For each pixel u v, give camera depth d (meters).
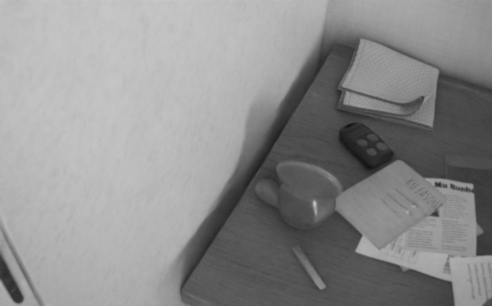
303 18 0.715
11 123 0.271
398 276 0.520
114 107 0.362
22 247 0.303
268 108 0.687
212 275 0.523
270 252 0.545
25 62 0.270
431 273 0.518
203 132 0.516
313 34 0.786
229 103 0.557
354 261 0.536
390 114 0.692
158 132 0.431
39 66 0.281
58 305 0.356
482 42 0.734
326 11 0.820
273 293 0.508
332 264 0.534
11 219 0.288
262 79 0.631
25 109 0.279
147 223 0.459
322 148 0.658
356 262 0.535
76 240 0.360
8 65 0.258
